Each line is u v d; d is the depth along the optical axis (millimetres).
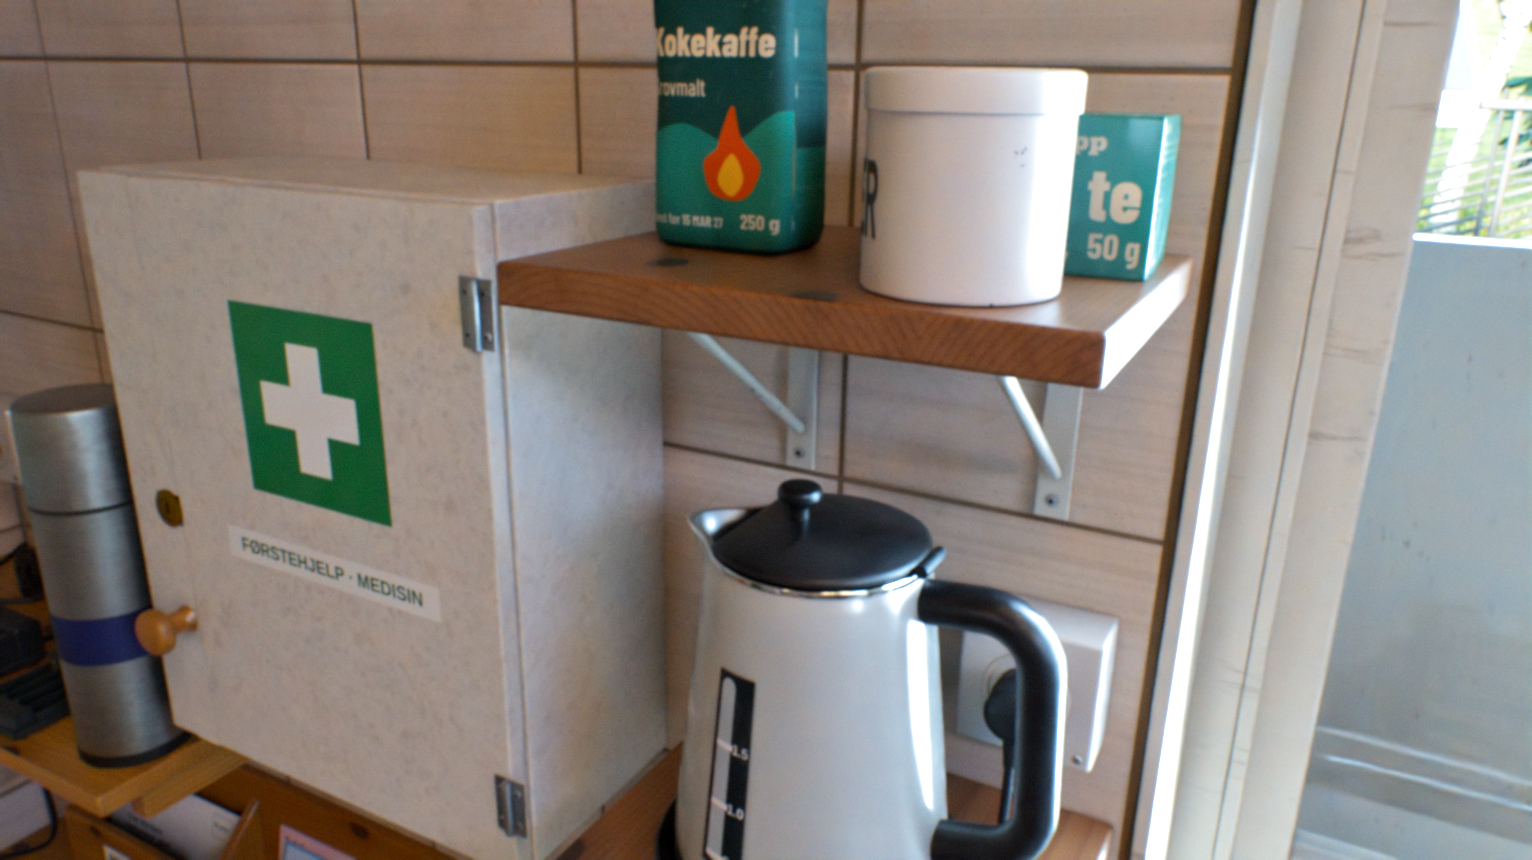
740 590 531
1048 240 427
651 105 706
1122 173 478
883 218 434
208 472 750
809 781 533
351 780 767
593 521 714
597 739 762
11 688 951
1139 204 478
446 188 638
